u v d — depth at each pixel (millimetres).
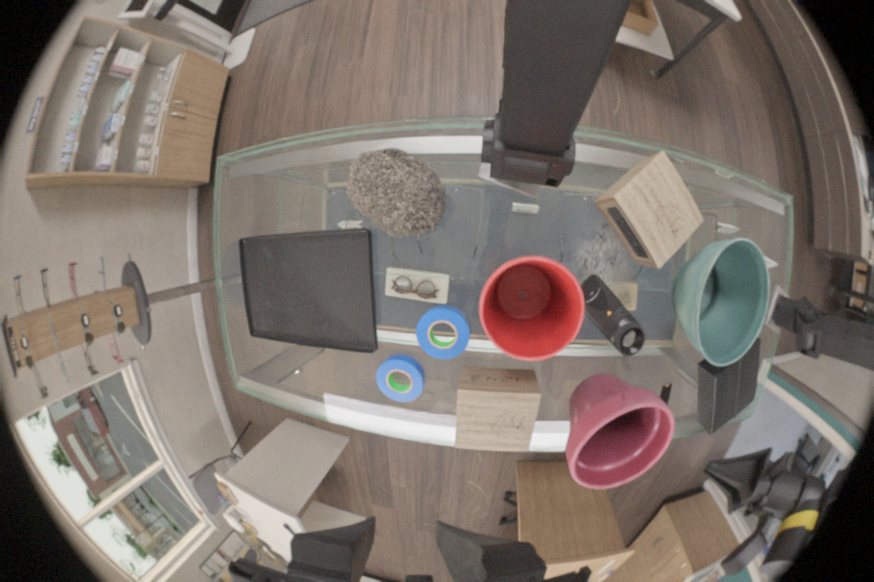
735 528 553
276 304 427
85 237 668
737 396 260
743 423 1103
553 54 98
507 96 139
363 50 1224
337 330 412
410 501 1647
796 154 696
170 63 866
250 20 1285
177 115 1010
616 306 310
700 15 713
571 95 122
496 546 90
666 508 1174
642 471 240
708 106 911
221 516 1425
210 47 1203
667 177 243
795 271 868
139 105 825
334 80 1279
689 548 694
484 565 80
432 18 1130
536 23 82
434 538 1705
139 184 1012
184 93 996
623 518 1397
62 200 438
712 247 229
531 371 366
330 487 1775
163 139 967
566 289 288
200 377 1649
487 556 85
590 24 73
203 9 911
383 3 1147
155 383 1197
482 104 1185
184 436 1354
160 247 1300
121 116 634
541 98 131
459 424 333
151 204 1172
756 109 776
